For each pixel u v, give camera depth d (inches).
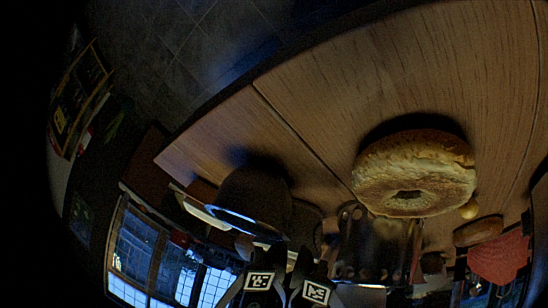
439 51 2.93
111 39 33.94
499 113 3.31
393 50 3.23
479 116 3.62
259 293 104.56
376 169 4.21
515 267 6.74
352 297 10.37
